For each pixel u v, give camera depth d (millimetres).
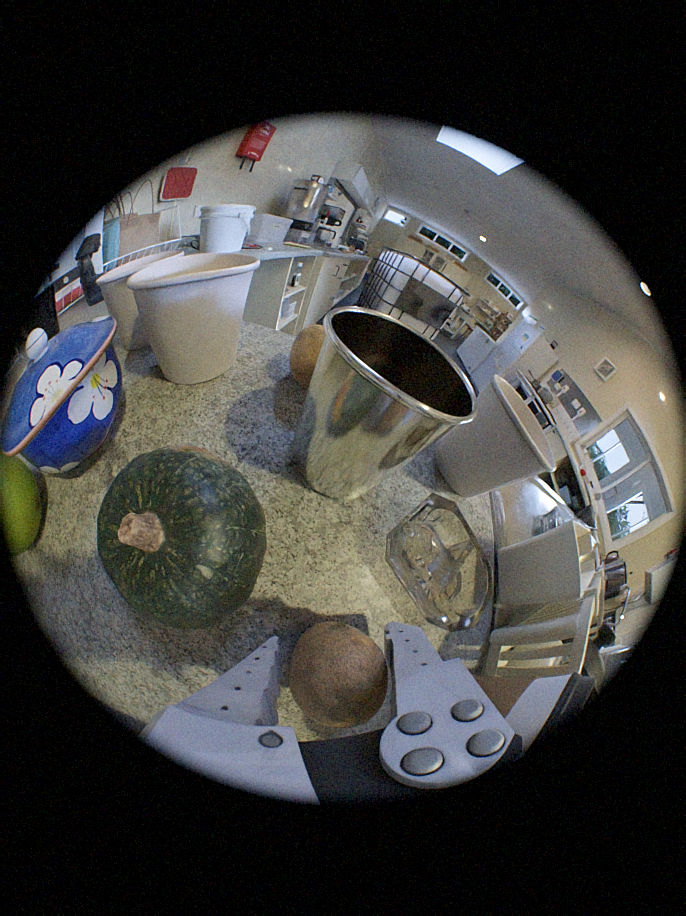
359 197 1084
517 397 137
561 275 988
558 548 85
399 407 52
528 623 88
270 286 826
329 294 1646
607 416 930
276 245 640
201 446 101
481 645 93
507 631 83
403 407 51
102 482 62
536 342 1698
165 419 97
